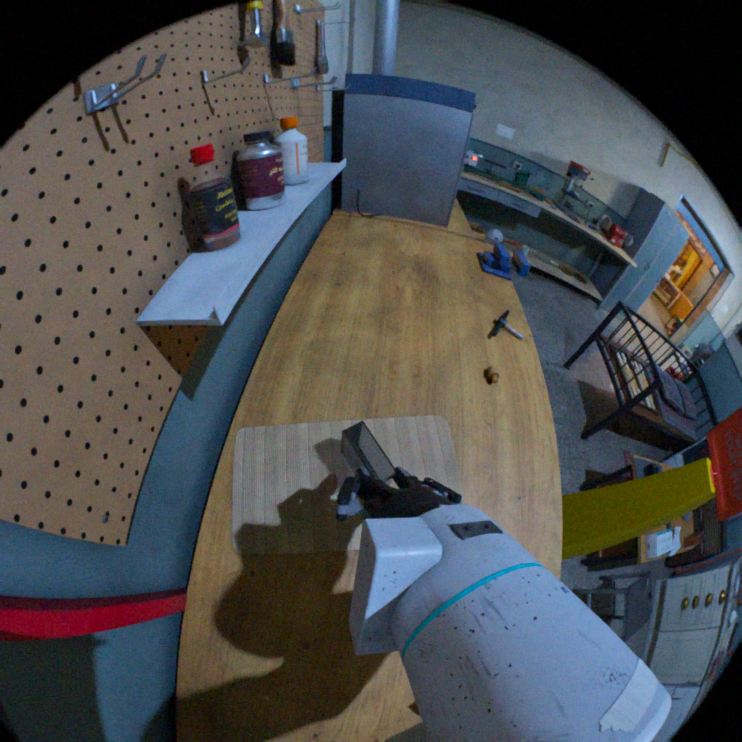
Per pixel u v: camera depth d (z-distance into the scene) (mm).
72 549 157
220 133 167
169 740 207
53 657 88
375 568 124
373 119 460
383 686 294
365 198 765
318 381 497
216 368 409
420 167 607
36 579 105
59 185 51
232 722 250
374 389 492
